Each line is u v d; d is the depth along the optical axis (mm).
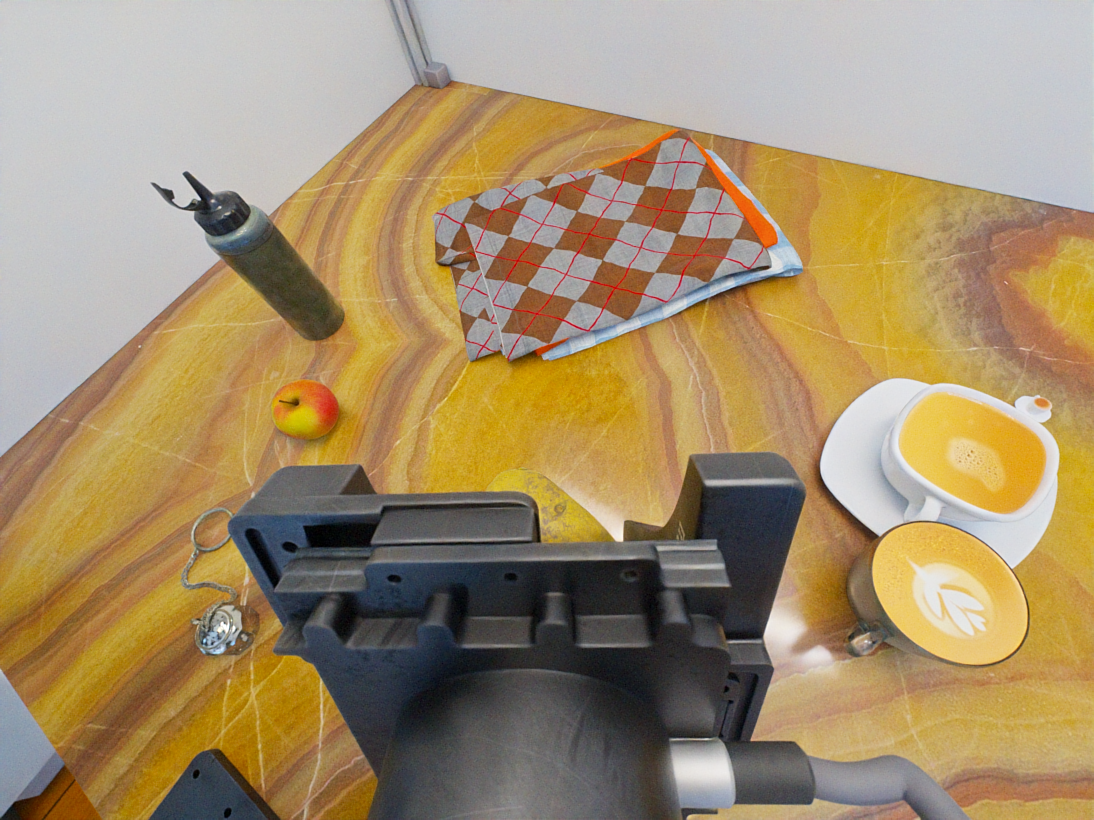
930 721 309
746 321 476
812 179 557
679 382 454
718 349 466
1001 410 337
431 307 549
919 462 329
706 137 621
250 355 554
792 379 439
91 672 404
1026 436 327
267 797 343
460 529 84
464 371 498
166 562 443
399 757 79
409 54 752
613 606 81
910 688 318
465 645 79
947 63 445
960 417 340
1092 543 343
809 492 388
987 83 442
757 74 538
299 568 85
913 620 274
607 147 641
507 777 69
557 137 669
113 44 478
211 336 579
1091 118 424
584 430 445
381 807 74
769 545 98
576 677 82
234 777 344
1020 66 422
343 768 344
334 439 481
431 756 74
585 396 462
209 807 336
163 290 606
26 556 469
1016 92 436
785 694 327
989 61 429
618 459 426
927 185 526
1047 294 442
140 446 514
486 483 434
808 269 496
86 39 461
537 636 77
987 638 265
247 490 468
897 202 521
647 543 77
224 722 371
